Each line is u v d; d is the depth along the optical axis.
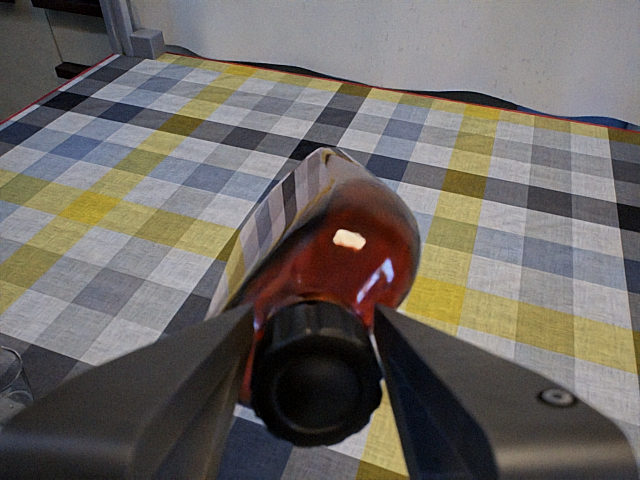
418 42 0.712
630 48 0.643
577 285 0.472
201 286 0.465
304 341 0.115
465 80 0.749
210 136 0.657
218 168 0.604
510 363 0.095
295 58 0.808
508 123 0.690
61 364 0.403
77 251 0.497
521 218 0.542
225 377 0.123
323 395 0.117
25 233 0.516
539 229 0.529
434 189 0.578
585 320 0.441
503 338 0.426
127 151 0.629
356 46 0.746
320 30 0.757
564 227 0.532
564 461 0.068
